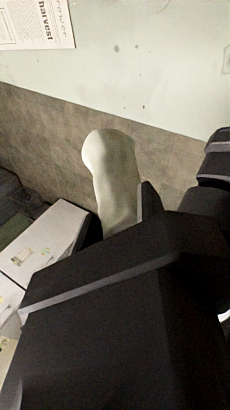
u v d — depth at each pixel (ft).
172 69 1.036
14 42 1.432
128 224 0.424
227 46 0.868
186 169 4.115
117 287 0.235
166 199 5.016
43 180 8.013
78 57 1.265
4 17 1.339
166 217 0.251
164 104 1.177
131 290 0.219
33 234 6.800
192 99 1.080
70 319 0.248
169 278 0.205
